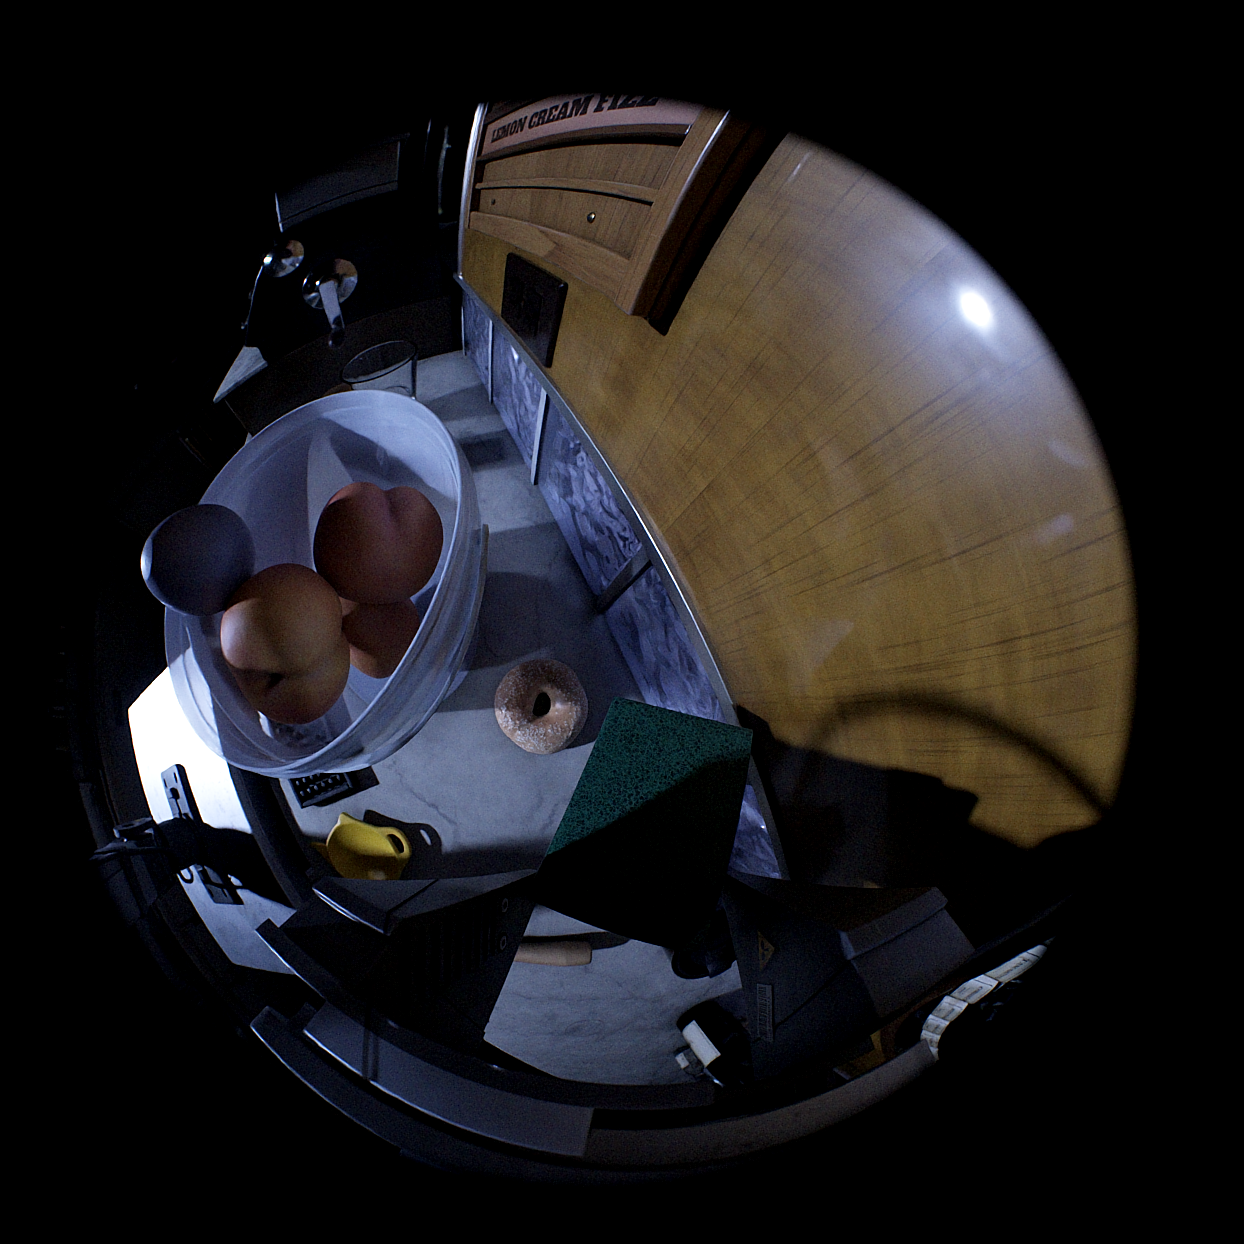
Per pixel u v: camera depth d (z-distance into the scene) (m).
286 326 0.113
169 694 0.128
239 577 0.085
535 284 0.109
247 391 0.148
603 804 0.114
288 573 0.102
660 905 0.084
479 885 0.072
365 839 0.212
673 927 0.077
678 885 0.088
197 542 0.053
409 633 0.215
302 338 0.150
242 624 0.079
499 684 0.267
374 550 0.137
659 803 0.111
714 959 0.155
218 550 0.066
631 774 0.121
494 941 0.062
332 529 0.123
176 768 0.110
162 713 0.117
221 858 0.116
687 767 0.120
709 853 0.095
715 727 0.131
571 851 0.102
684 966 0.151
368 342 0.234
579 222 0.051
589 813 0.112
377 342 0.244
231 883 0.111
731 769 0.116
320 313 0.135
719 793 0.110
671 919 0.079
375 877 0.202
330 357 0.214
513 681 0.261
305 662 0.108
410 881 0.059
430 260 0.153
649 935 0.077
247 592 0.083
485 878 0.082
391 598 0.167
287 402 0.225
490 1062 0.634
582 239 0.055
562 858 0.100
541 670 0.268
